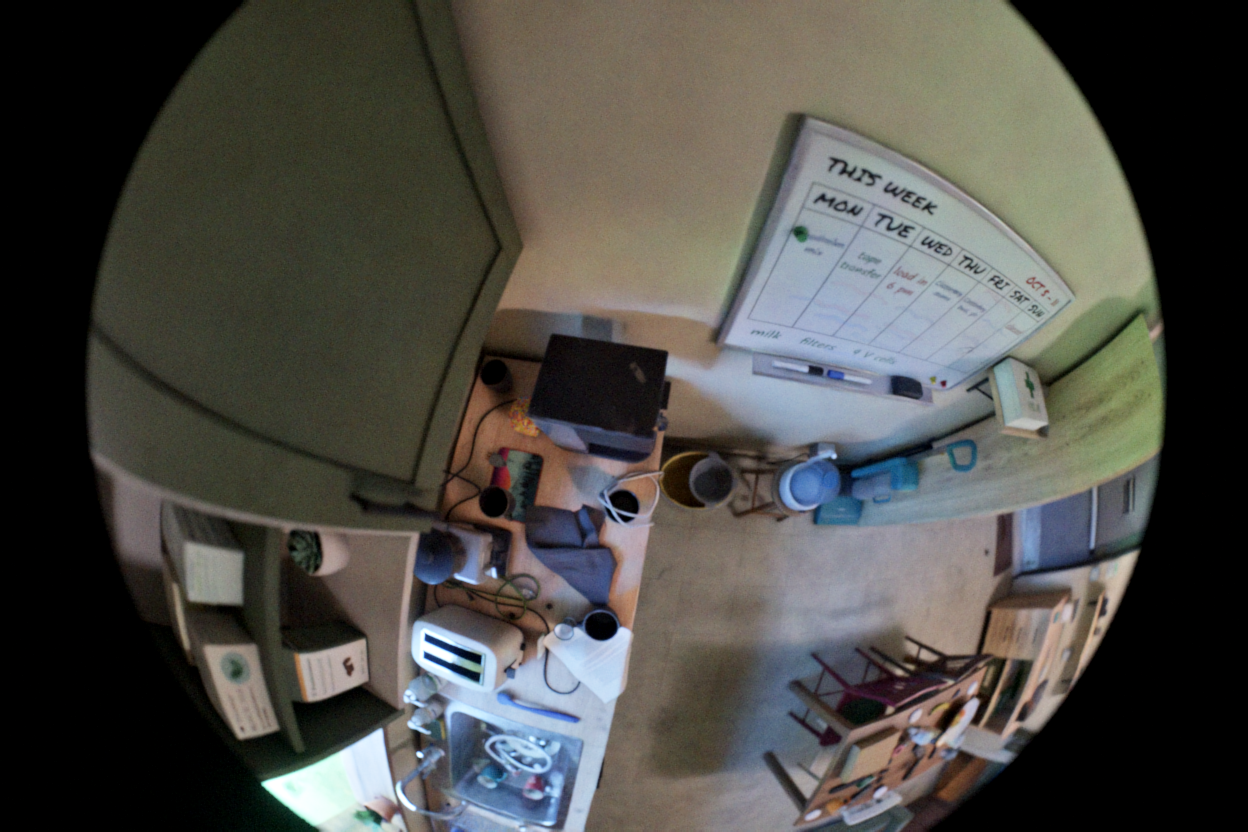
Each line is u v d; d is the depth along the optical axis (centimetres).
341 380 23.0
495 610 76.4
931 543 150.4
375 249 24.2
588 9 19.8
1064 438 36.9
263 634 10.6
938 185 26.0
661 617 149.3
